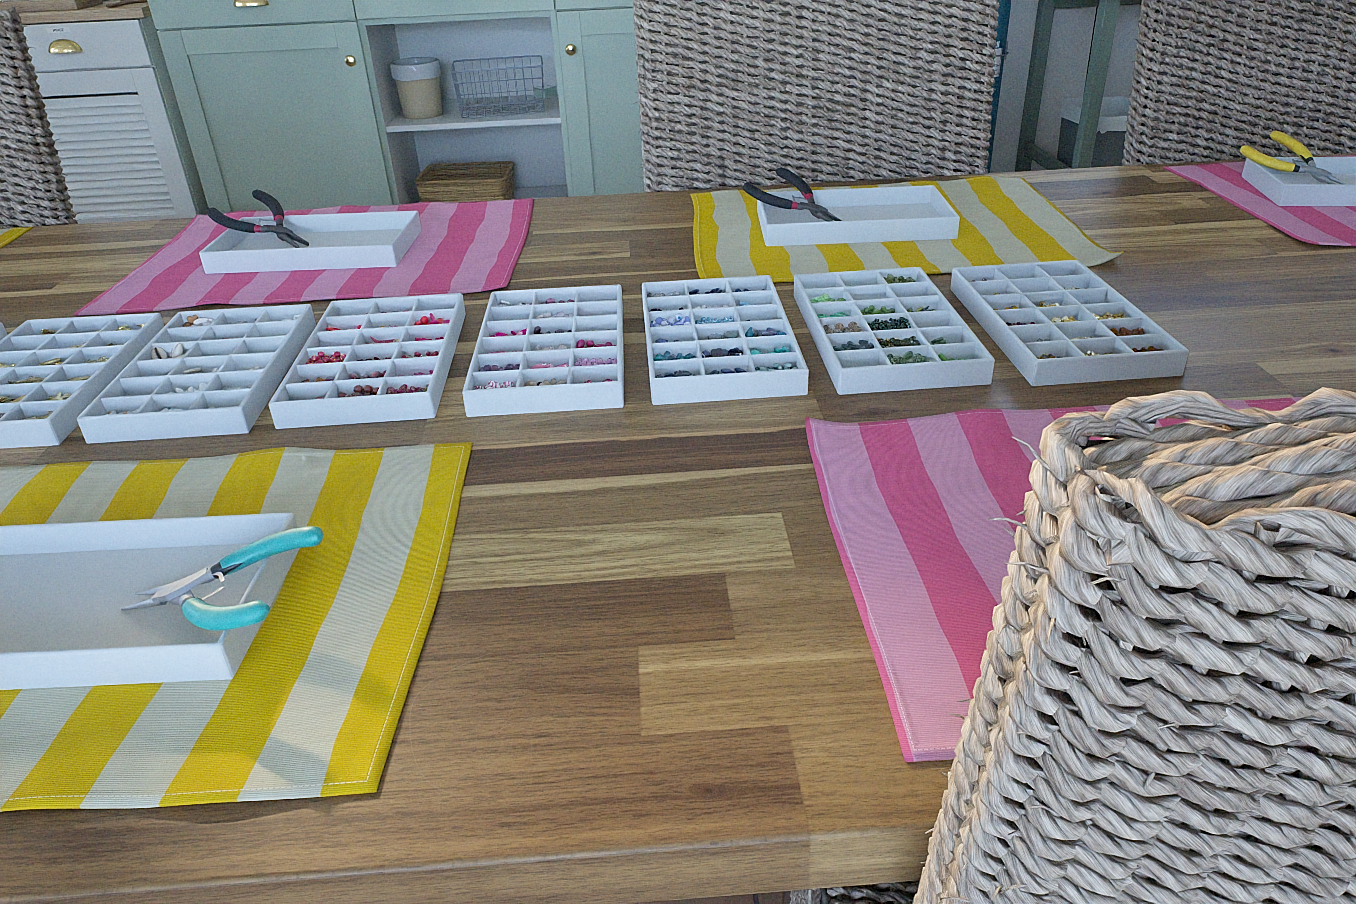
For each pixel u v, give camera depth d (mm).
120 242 1182
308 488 686
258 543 569
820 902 724
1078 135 3156
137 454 739
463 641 546
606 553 610
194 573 600
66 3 3000
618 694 506
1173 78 1280
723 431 735
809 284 948
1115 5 2929
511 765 469
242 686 520
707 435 731
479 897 436
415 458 715
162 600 560
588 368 792
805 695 501
